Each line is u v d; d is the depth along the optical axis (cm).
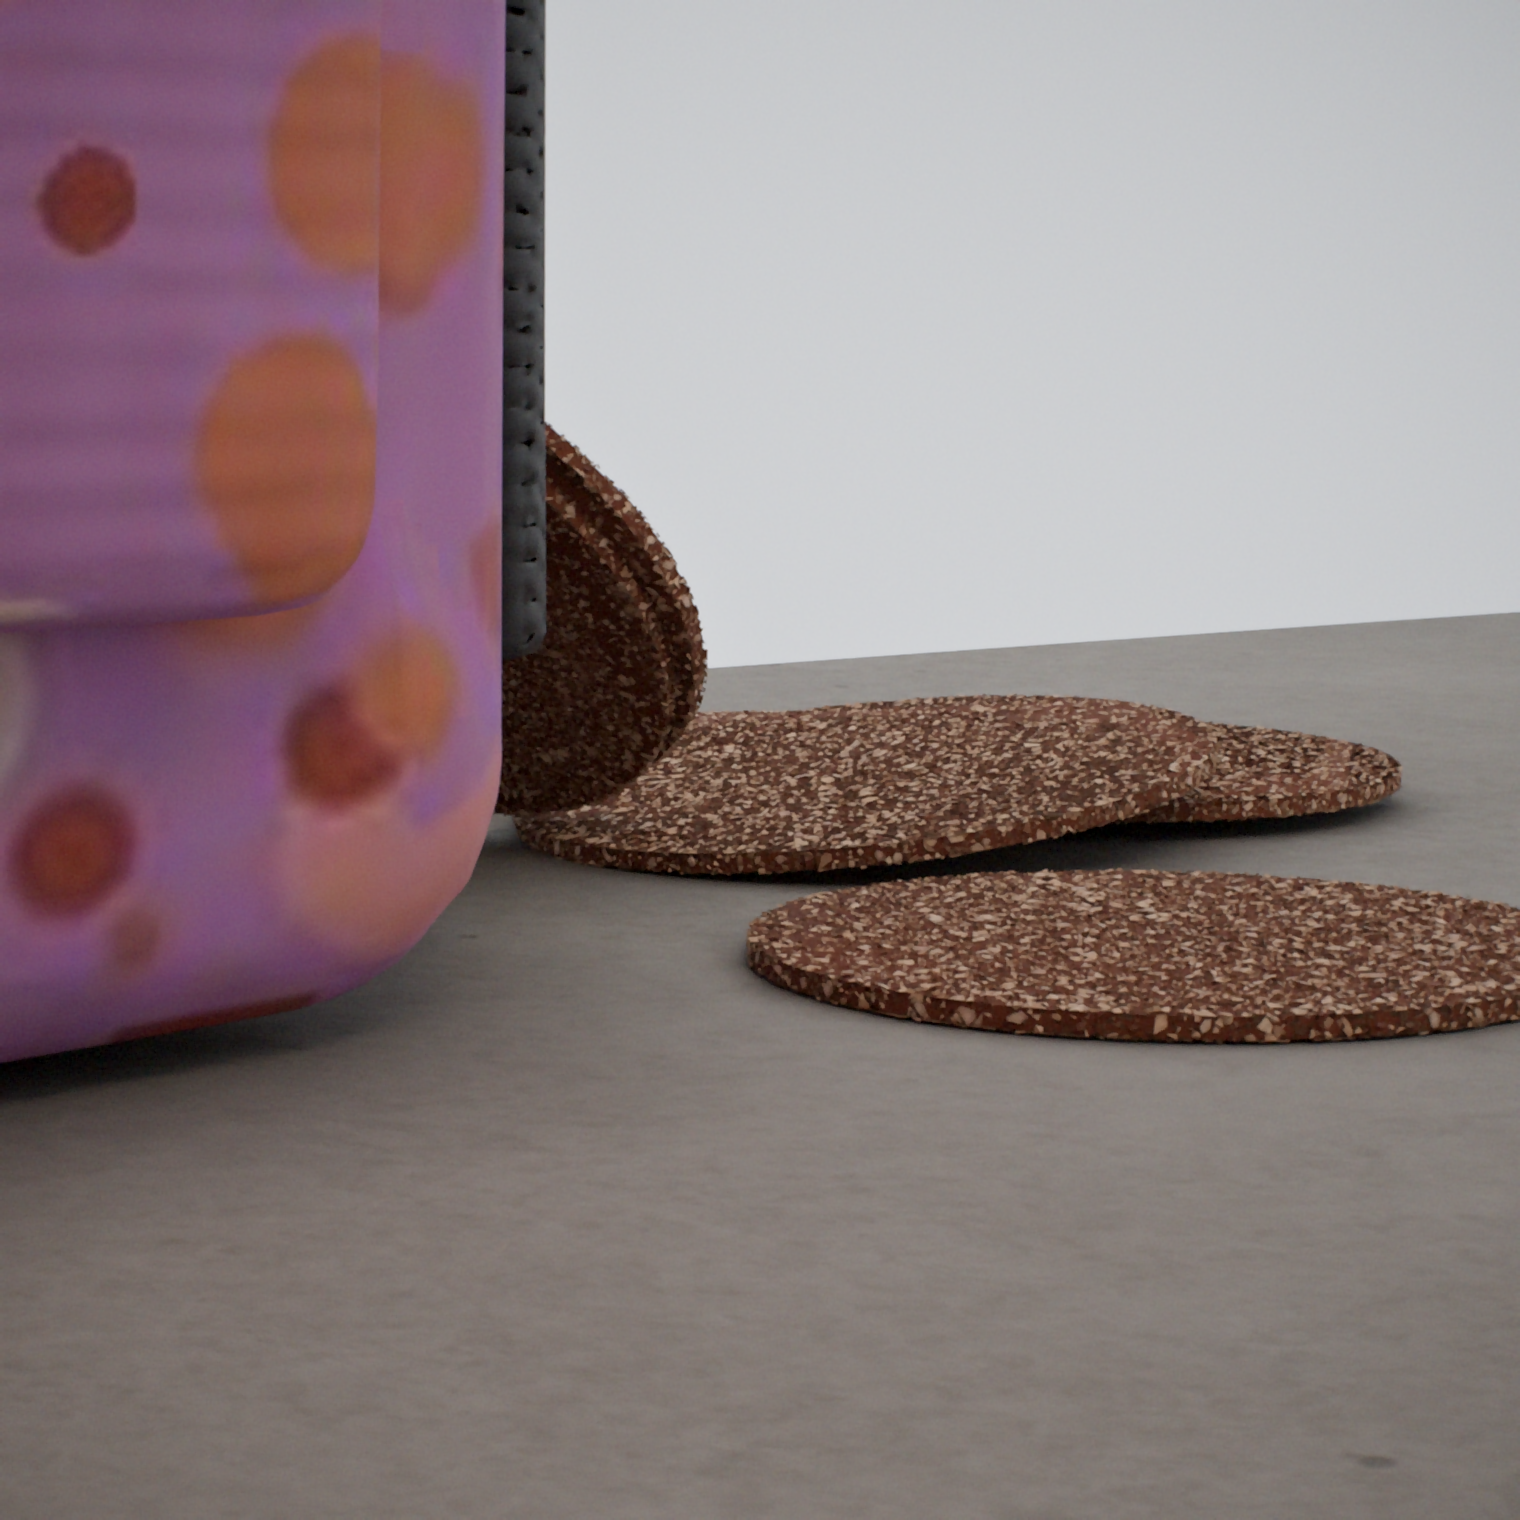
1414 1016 42.8
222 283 35.0
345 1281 32.3
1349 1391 29.4
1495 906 49.4
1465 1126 38.4
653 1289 32.2
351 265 36.4
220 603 36.2
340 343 36.4
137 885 38.0
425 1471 27.2
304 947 40.0
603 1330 30.9
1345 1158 37.0
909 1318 31.4
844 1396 29.2
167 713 37.9
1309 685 77.6
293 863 39.4
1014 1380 29.6
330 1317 31.2
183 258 34.6
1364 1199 35.4
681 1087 40.0
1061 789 54.4
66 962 37.6
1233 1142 37.7
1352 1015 42.5
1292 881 51.3
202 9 34.4
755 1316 31.4
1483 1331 31.0
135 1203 34.8
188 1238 33.6
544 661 52.6
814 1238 33.9
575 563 50.4
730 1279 32.5
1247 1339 30.8
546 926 49.3
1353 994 43.4
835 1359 30.2
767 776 57.2
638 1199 35.2
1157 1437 28.2
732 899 51.5
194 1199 35.0
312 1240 33.6
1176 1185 35.9
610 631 51.3
